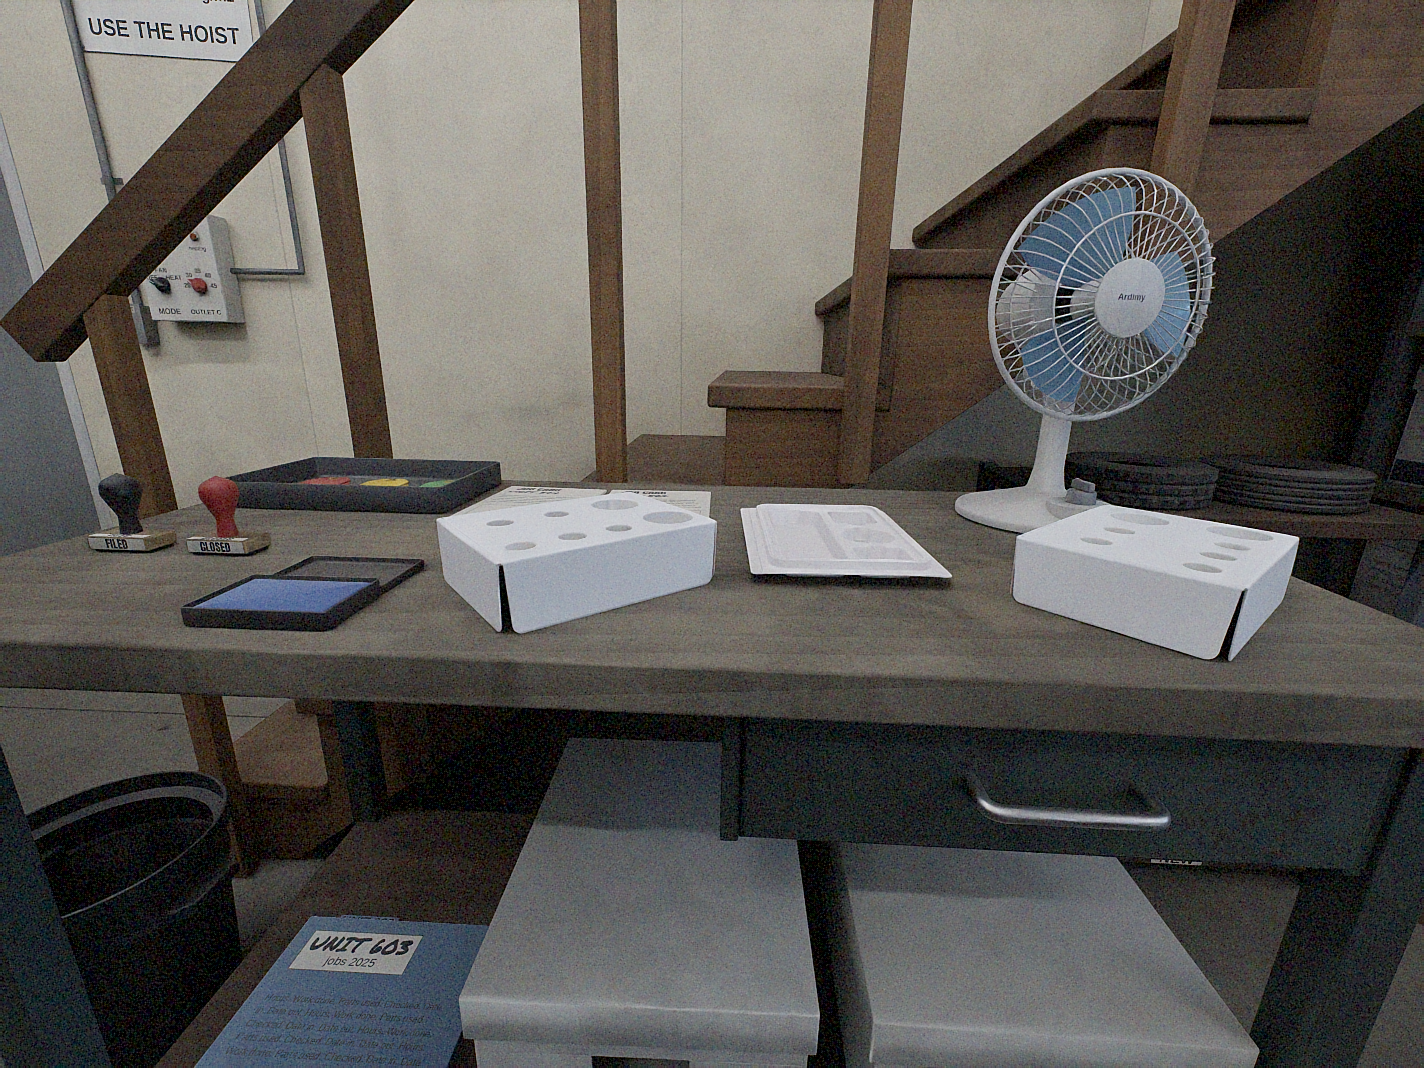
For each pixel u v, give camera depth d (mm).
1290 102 847
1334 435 1878
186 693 437
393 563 585
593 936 631
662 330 1890
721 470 1372
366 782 1104
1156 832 461
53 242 1910
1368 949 482
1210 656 426
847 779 462
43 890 587
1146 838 463
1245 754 439
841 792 465
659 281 1851
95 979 833
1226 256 1758
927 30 1644
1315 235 1733
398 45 1716
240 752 1351
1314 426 1873
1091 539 517
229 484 603
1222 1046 543
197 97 1778
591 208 889
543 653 423
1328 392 1845
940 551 663
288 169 1799
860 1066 633
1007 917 662
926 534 726
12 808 559
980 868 724
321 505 781
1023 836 468
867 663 417
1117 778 450
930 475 1972
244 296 1925
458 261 1865
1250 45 966
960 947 627
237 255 1892
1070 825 416
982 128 1700
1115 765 447
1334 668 423
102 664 433
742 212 1788
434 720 1208
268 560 599
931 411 996
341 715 1067
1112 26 1622
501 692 424
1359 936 480
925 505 869
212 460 2080
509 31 1693
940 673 406
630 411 1964
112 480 599
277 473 889
